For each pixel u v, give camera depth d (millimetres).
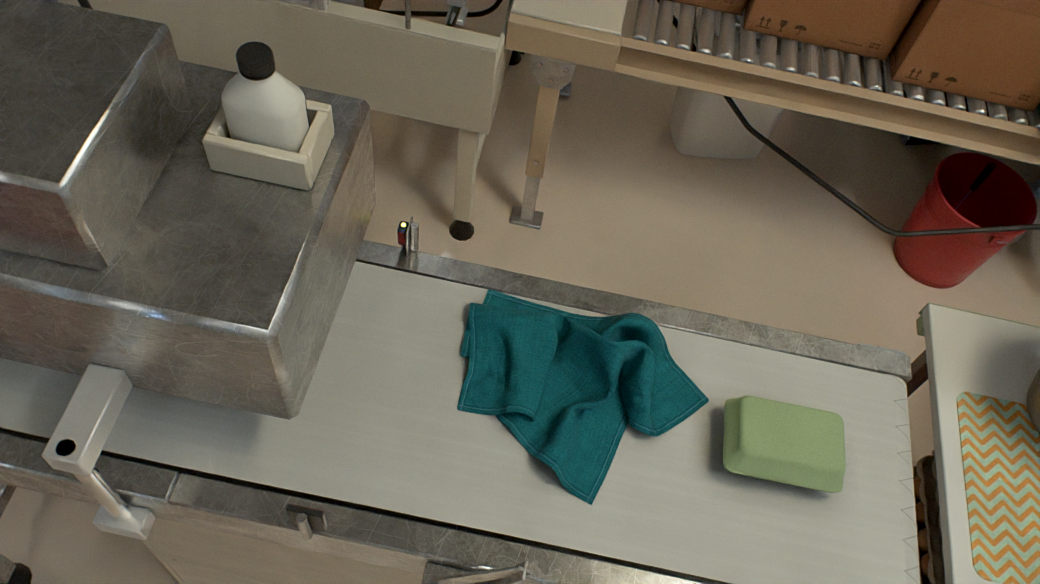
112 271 807
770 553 1044
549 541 1019
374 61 1842
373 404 1086
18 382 1046
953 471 1169
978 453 1186
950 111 1838
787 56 1862
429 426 1079
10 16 797
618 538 1031
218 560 1328
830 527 1071
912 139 2695
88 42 791
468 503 1032
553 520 1033
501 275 1220
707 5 1903
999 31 1709
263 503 1006
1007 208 2346
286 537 1028
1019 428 1216
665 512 1056
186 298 801
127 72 776
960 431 1201
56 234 759
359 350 1125
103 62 780
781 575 1031
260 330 794
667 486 1074
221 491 1008
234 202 866
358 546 1007
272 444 1042
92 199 749
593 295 1220
